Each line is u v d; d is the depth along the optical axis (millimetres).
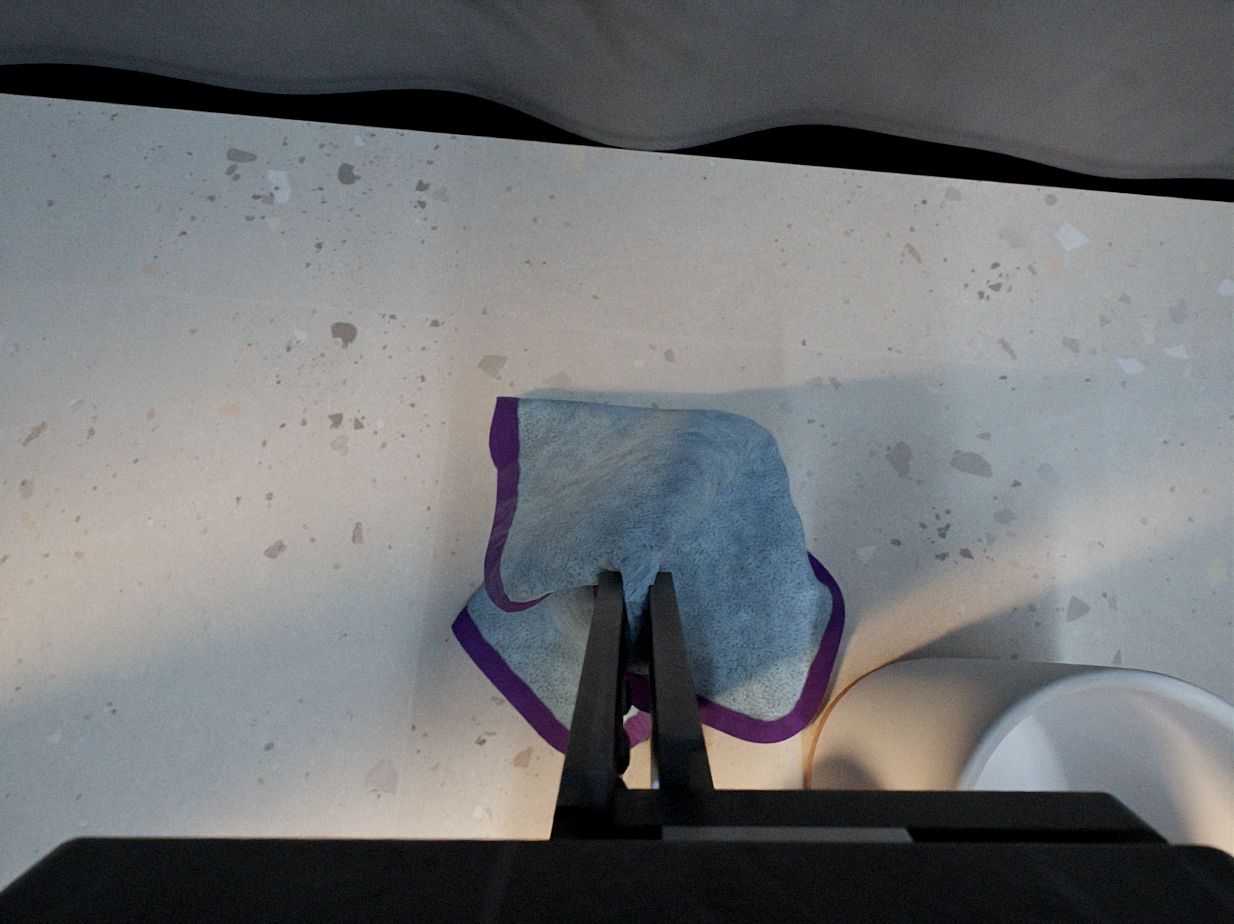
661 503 169
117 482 266
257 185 294
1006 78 273
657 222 297
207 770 246
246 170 295
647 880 59
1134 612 269
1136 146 290
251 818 243
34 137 295
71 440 269
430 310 285
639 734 241
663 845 63
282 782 246
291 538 264
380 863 61
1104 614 268
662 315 288
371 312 284
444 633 258
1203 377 290
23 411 271
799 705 255
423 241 291
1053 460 280
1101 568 272
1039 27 251
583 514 180
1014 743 241
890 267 296
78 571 259
